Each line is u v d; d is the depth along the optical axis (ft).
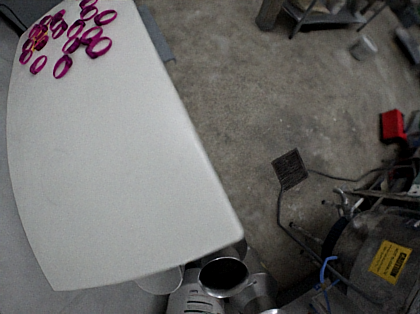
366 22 3.800
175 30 4.194
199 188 0.915
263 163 3.801
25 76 0.980
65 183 0.889
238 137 3.855
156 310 2.187
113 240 0.861
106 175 0.907
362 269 1.292
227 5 4.403
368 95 4.203
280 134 3.895
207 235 0.885
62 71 0.937
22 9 0.863
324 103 4.054
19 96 0.953
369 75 4.335
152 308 2.140
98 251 0.845
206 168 0.930
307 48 4.283
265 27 4.190
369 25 4.894
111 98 0.963
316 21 3.500
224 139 3.840
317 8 3.317
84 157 0.914
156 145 0.936
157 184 0.911
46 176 0.886
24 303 0.486
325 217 3.680
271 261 3.522
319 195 3.746
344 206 2.166
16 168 0.877
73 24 1.002
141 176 0.913
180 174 0.921
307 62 4.204
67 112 0.945
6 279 0.468
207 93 3.962
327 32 4.470
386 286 0.812
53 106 0.948
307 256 3.225
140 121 0.950
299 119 3.961
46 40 1.014
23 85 0.968
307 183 3.774
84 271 0.817
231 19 4.309
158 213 0.892
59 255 0.818
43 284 0.822
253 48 4.179
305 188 3.758
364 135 4.001
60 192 0.879
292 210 3.687
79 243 0.844
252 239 3.586
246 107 3.948
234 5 4.415
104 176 0.906
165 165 0.925
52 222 0.849
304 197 3.731
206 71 4.036
